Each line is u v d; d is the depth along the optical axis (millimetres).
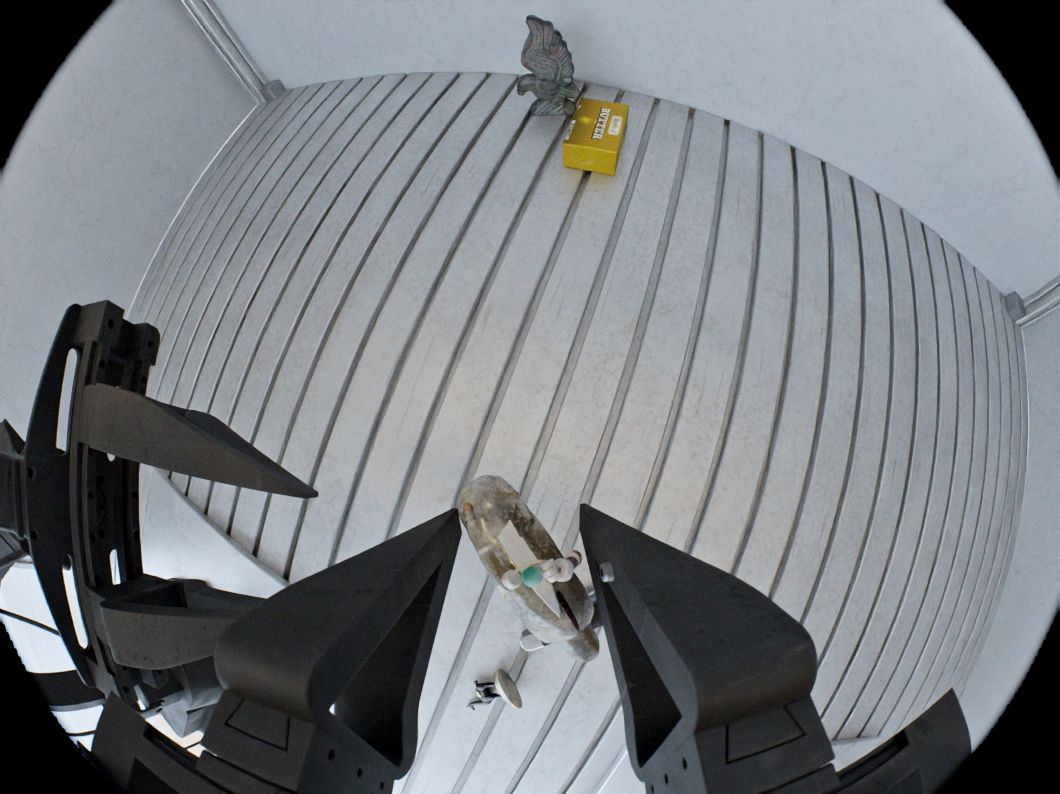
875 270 339
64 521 60
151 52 235
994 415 272
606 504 325
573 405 345
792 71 281
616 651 74
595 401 344
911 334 318
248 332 406
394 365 372
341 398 380
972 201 237
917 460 288
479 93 453
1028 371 260
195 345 417
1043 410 208
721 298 352
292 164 469
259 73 484
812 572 285
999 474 253
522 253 383
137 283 471
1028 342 260
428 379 365
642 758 54
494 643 307
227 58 402
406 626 79
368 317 387
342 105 491
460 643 309
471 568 324
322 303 398
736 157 389
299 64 475
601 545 85
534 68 353
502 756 276
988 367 288
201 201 495
